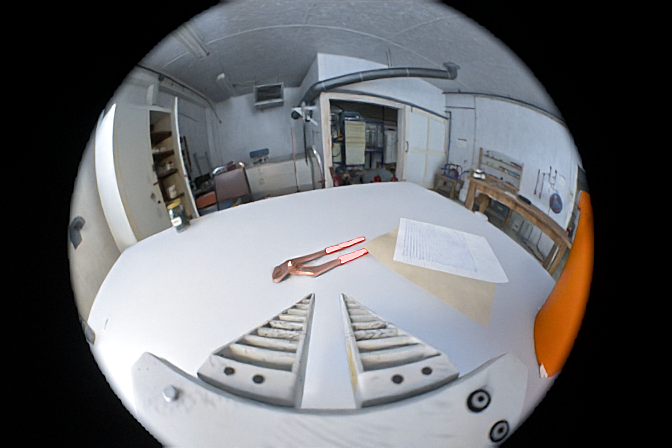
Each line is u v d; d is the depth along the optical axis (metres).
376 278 0.280
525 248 1.404
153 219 0.800
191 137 1.916
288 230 0.435
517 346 0.097
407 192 0.680
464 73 1.016
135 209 0.561
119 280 0.226
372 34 0.820
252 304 0.240
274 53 1.233
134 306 0.175
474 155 2.456
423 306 0.220
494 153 1.904
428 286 0.250
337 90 1.930
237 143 3.497
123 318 0.128
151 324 0.160
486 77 0.705
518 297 0.170
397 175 3.364
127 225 0.486
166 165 0.988
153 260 0.339
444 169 3.014
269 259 0.337
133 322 0.139
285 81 2.545
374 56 1.480
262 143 3.764
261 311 0.230
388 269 0.296
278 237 0.408
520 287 0.186
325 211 0.524
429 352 0.050
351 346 0.061
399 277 0.276
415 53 1.064
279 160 2.577
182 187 1.307
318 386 0.139
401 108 2.404
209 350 0.161
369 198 0.611
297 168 2.721
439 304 0.217
